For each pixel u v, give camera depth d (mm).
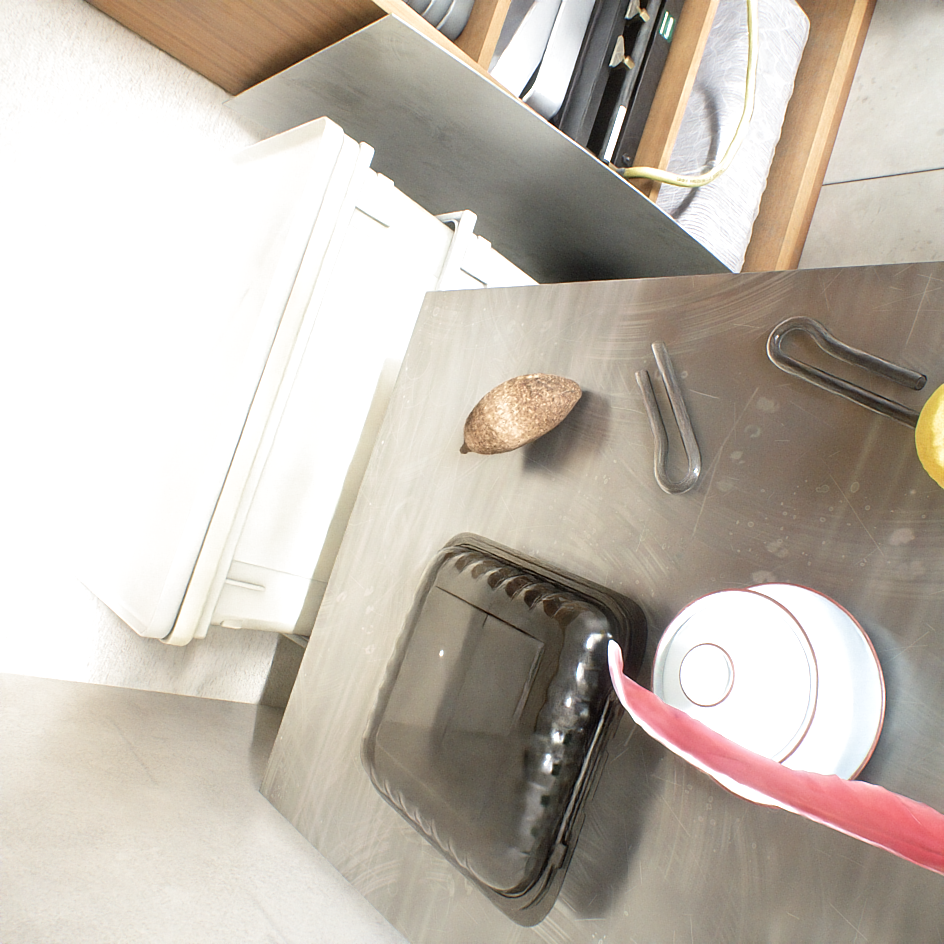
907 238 1535
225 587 1115
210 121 1364
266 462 1122
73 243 1263
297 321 1096
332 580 873
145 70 1292
